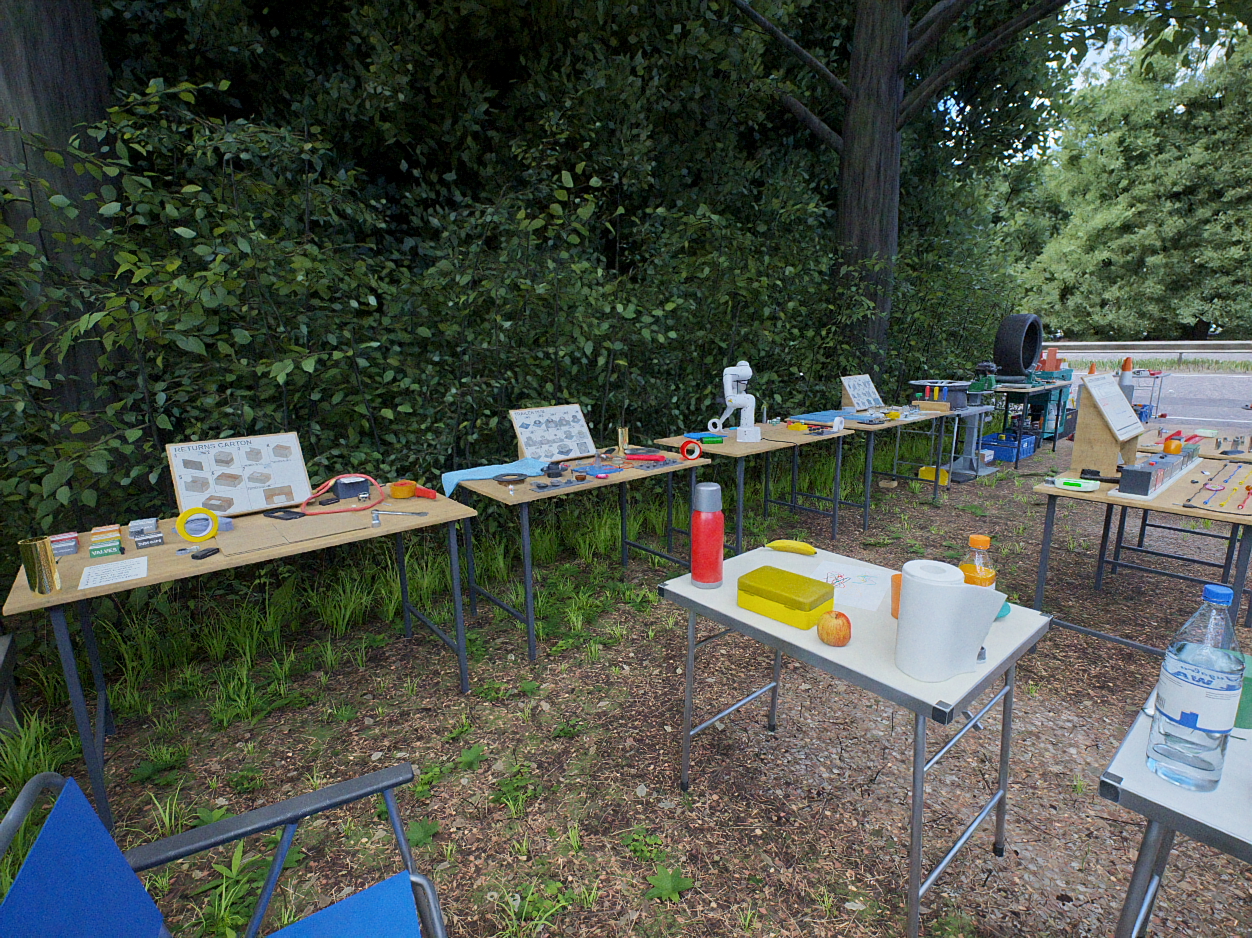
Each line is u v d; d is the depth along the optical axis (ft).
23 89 9.106
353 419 11.865
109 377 8.465
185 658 8.290
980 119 30.356
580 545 12.785
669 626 9.745
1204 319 84.594
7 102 9.132
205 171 16.807
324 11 19.271
